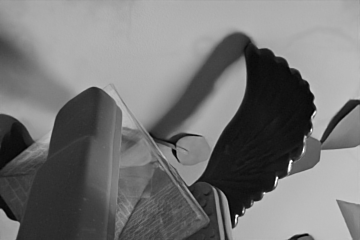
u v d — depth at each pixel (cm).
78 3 18.0
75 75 19.5
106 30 18.5
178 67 19.2
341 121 20.2
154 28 18.4
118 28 18.4
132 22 18.3
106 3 17.9
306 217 23.2
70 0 17.9
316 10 17.9
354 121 20.3
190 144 21.0
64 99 20.1
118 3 17.9
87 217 8.8
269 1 17.8
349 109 20.1
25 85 19.8
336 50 18.7
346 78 19.3
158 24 18.3
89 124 10.9
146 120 20.6
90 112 11.2
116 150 11.1
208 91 19.8
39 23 18.4
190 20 18.2
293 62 19.0
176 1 17.8
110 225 9.4
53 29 18.5
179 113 20.3
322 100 19.9
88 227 8.7
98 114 11.2
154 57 19.0
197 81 19.5
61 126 11.6
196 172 22.0
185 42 18.7
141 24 18.3
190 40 18.6
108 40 18.7
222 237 13.7
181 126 20.7
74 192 9.1
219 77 19.4
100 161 10.1
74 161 9.8
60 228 8.6
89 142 10.2
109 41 18.7
